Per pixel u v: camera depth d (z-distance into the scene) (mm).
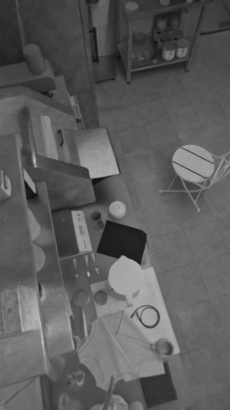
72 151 1510
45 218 1083
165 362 1296
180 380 1275
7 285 648
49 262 1011
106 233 1572
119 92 3193
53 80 1624
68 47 1902
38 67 1556
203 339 2123
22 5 1583
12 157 797
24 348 593
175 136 2929
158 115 3049
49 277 988
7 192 714
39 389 1194
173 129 2968
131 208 1637
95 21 3003
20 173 776
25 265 667
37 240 1045
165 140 2908
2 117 1328
